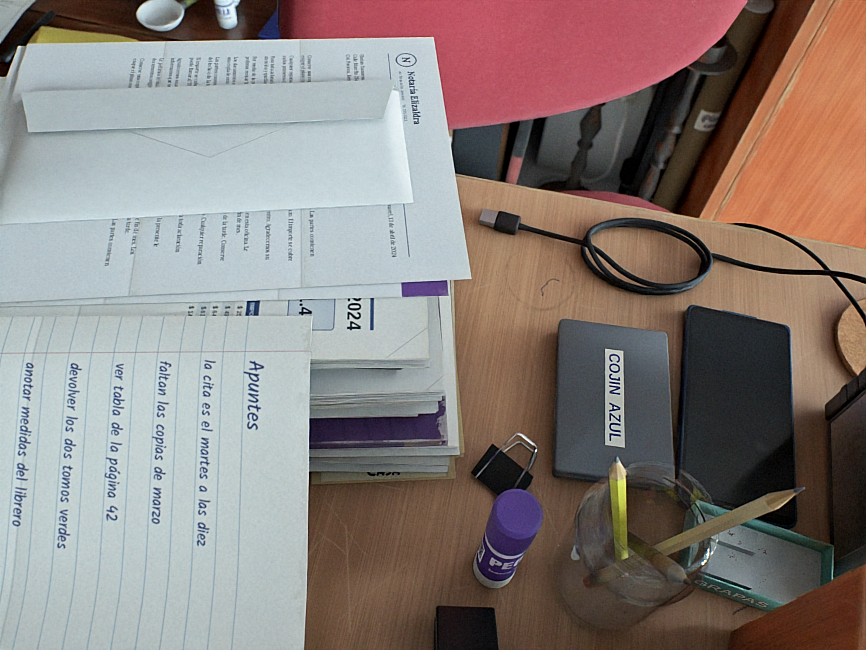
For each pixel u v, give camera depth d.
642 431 0.468
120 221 0.430
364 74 0.512
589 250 0.545
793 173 1.168
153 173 0.444
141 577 0.362
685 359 0.508
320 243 0.430
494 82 0.755
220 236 0.428
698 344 0.514
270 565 0.368
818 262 0.560
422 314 0.409
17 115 0.472
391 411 0.431
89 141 0.455
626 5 0.697
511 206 0.587
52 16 1.231
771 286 0.558
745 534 0.438
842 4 0.939
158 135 0.461
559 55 0.742
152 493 0.370
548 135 1.565
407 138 0.480
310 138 0.467
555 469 0.452
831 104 1.056
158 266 0.414
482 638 0.383
